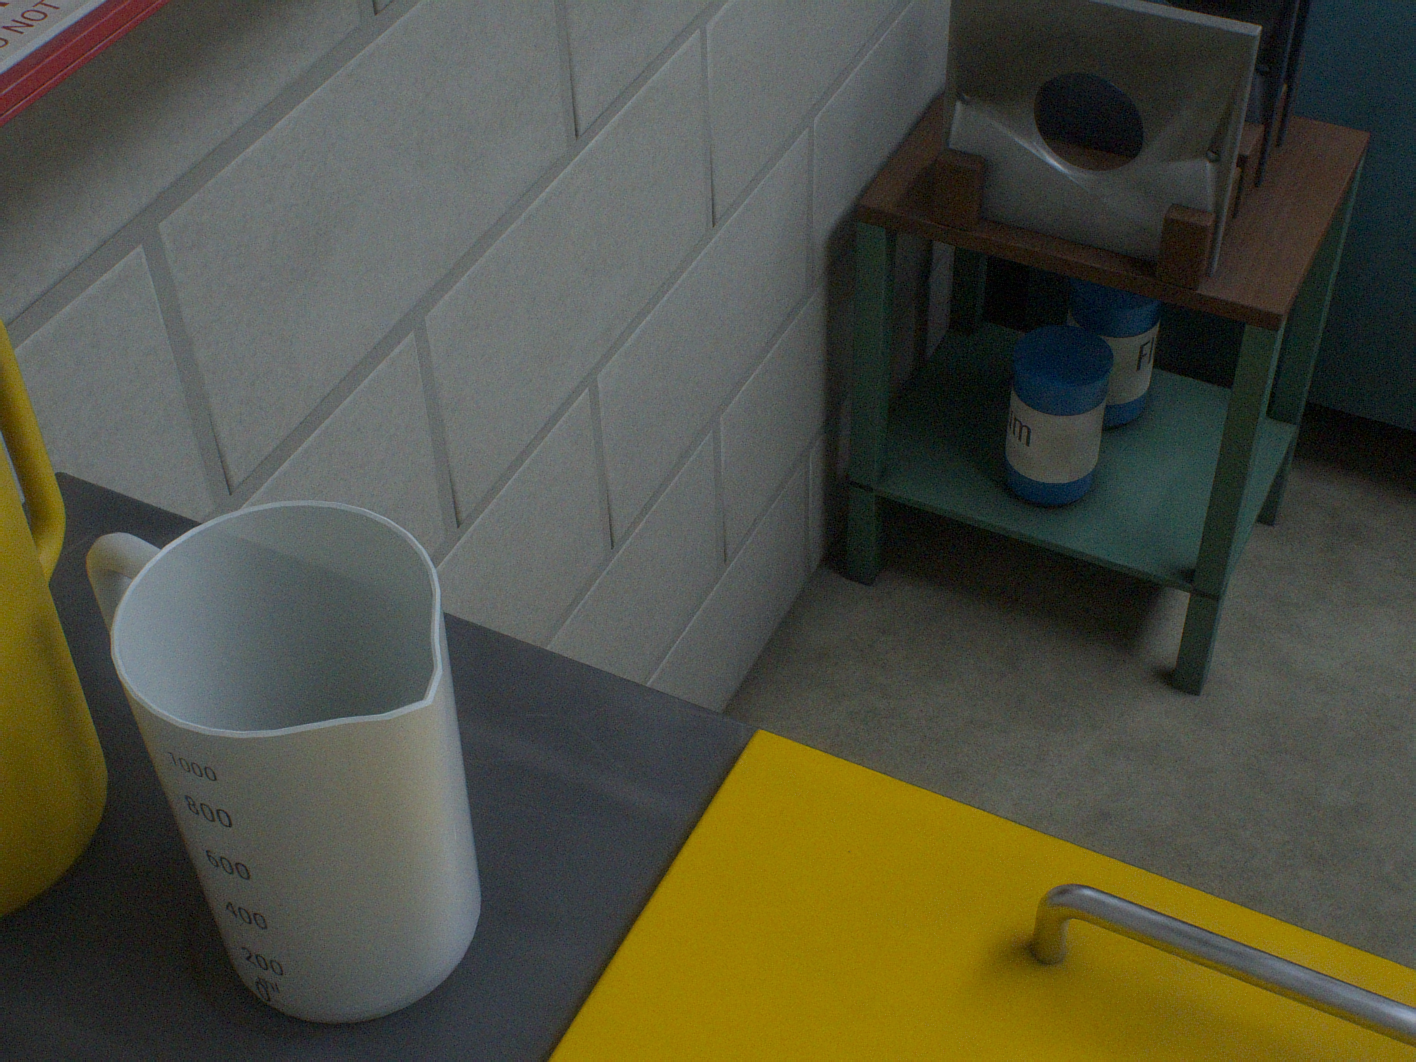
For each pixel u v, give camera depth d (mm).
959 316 2253
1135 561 1995
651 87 1466
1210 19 1606
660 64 1472
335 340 1184
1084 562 2209
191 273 1040
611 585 1687
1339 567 2192
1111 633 2132
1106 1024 691
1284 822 1946
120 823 782
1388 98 1940
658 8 1437
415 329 1267
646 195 1514
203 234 1039
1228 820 1950
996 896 731
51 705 724
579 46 1346
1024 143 1755
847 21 1787
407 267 1233
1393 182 1995
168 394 1054
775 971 710
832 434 2115
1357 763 1996
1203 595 1969
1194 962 670
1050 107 1896
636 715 814
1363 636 2118
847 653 2122
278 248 1103
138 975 732
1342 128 1917
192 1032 714
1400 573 2183
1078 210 1774
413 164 1203
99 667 842
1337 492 2278
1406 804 1958
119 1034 714
